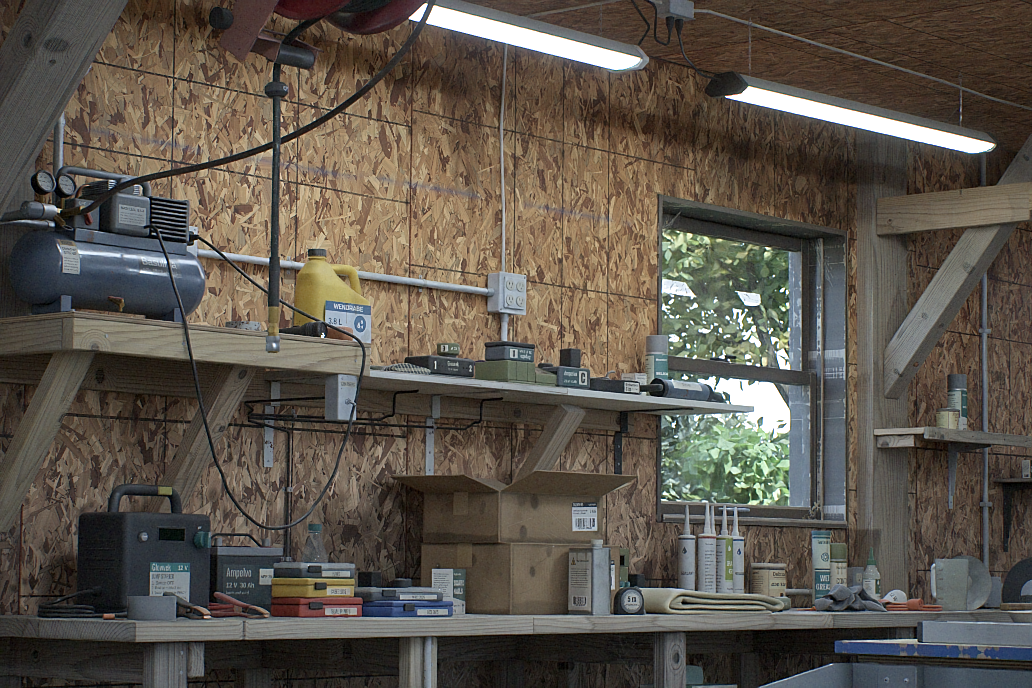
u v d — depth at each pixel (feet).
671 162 23.783
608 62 20.212
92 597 17.295
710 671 23.837
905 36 22.619
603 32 22.582
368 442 20.464
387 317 20.710
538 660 21.343
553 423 21.277
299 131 16.468
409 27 21.094
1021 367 28.633
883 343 26.079
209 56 19.348
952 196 25.490
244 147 19.580
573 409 21.277
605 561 19.769
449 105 21.428
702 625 20.429
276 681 19.548
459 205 21.460
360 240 20.514
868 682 11.931
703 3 21.388
